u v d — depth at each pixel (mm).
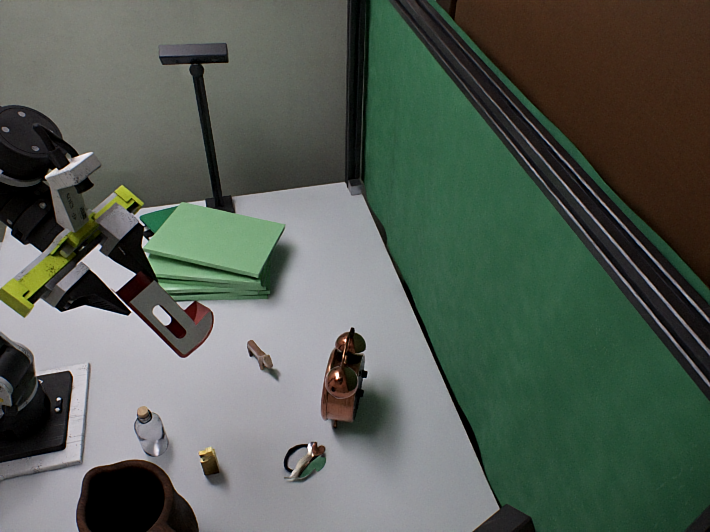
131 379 1019
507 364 789
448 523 852
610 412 575
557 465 697
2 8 1128
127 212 663
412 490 886
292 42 1317
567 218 525
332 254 1261
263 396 1000
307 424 963
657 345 494
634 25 639
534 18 823
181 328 699
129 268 666
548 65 808
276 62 1338
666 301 421
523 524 423
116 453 919
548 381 677
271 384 1018
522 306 724
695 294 427
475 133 769
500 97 649
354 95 1275
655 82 623
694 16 561
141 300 614
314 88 1405
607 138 712
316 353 1068
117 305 619
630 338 528
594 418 605
